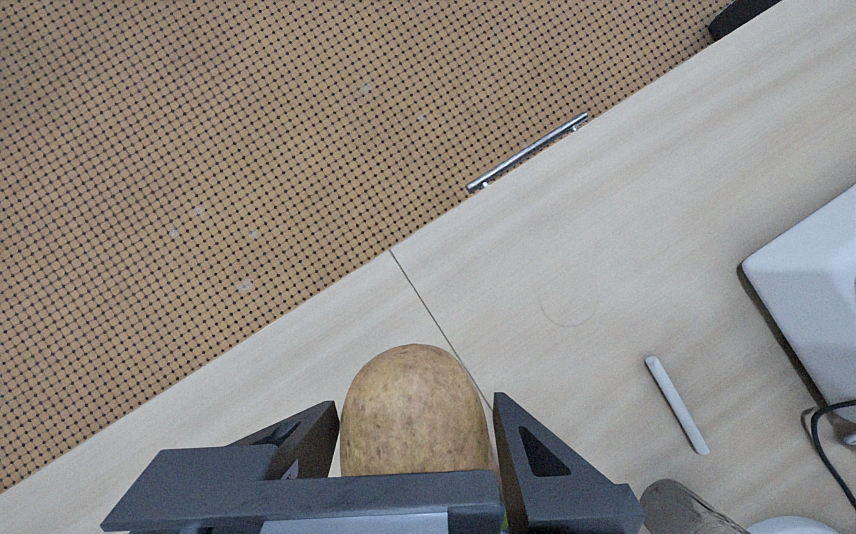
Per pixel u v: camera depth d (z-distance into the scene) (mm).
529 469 94
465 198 1026
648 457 287
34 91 975
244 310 988
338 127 1013
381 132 1019
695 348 291
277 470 79
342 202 1009
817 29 303
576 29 1055
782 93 300
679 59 1069
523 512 87
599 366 287
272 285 994
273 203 999
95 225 974
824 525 288
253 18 1009
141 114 987
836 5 305
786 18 302
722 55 299
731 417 291
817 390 296
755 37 300
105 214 976
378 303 279
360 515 65
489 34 1042
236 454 77
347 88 1017
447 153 1027
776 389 294
